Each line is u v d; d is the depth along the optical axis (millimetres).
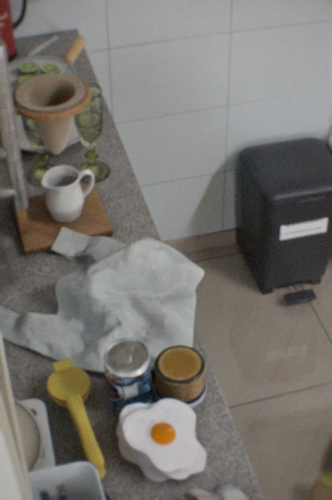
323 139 2678
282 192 2384
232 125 2542
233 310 2652
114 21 2195
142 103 2401
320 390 2415
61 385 1272
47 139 1446
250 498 1166
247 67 2411
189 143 2546
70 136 1798
